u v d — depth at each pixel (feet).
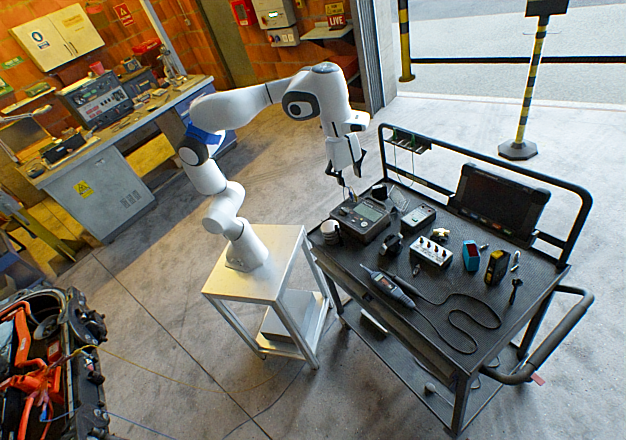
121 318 8.399
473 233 3.939
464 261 3.704
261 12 12.694
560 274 3.257
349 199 4.669
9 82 13.130
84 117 10.448
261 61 15.291
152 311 8.276
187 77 12.349
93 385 4.081
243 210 10.259
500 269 3.249
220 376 6.526
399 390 5.471
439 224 4.178
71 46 13.653
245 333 5.796
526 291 3.274
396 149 10.334
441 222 4.193
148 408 6.466
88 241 11.468
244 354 6.724
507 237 3.247
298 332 5.174
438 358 3.181
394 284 3.635
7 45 12.784
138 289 9.000
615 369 4.878
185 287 8.557
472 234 3.933
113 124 10.690
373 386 5.624
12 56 12.977
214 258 9.046
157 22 11.709
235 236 4.481
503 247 3.694
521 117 8.084
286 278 4.728
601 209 6.838
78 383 3.856
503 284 3.390
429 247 3.837
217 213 4.054
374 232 4.239
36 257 11.664
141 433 6.153
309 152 11.641
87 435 3.421
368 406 5.429
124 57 15.863
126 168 10.679
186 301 8.199
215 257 9.064
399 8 11.874
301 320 5.970
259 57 15.196
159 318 8.046
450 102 11.439
